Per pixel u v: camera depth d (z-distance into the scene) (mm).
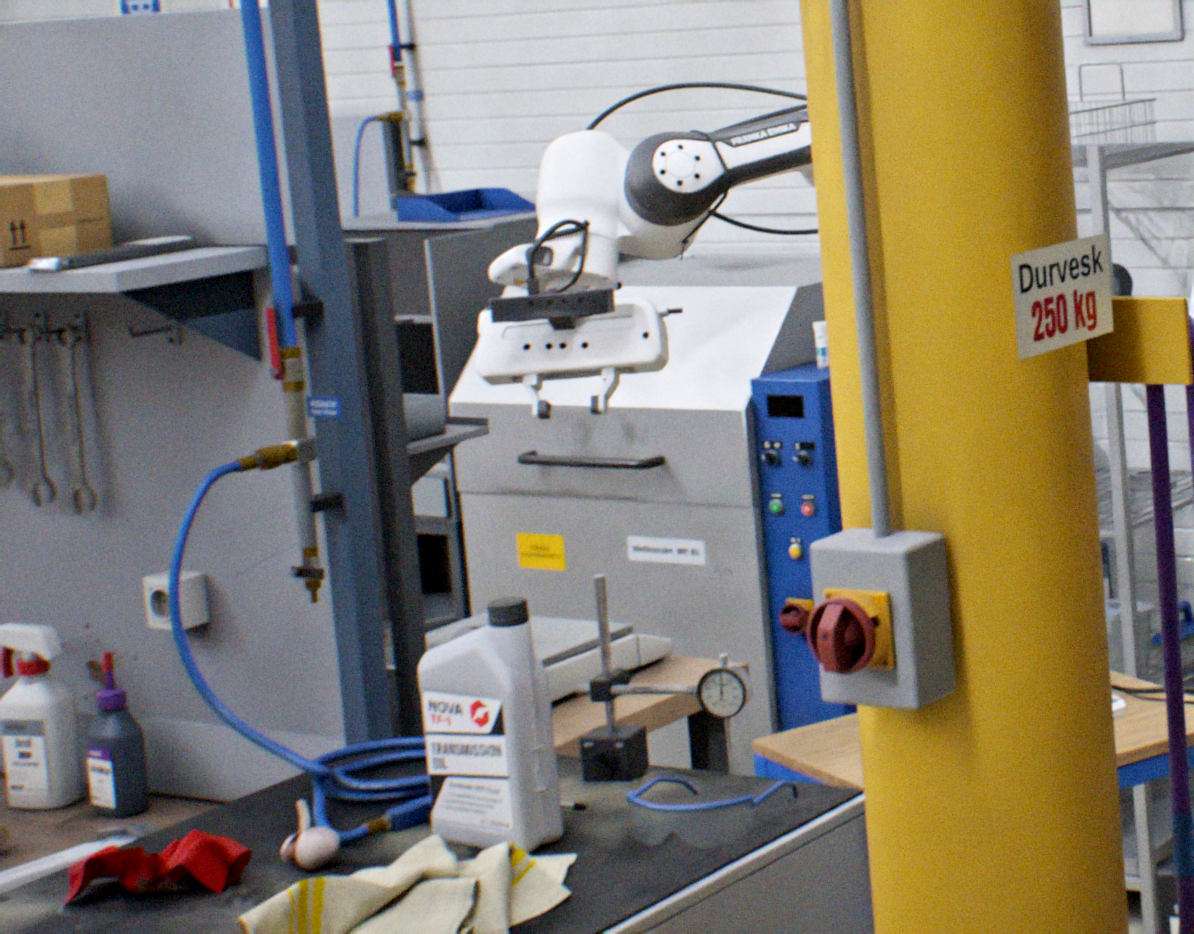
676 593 5433
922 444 2257
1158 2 5491
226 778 3451
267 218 3196
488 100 6491
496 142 6496
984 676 2276
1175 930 4716
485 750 2774
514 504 5632
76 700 3588
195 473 3415
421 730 3394
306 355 3285
